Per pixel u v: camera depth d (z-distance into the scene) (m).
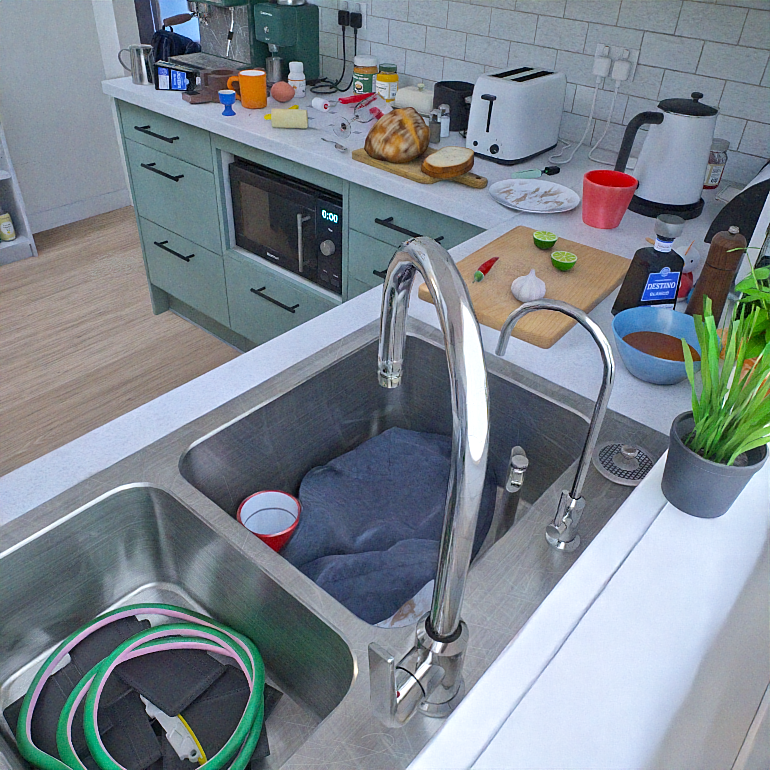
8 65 3.028
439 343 1.046
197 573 0.806
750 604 0.473
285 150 1.827
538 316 1.086
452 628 0.528
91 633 0.788
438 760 0.384
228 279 2.349
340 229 1.911
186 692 0.717
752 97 1.594
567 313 0.605
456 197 1.549
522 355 1.033
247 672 0.735
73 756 0.632
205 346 2.657
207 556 0.770
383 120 1.650
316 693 0.715
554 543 0.726
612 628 0.453
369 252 1.833
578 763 0.382
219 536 0.730
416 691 0.523
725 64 1.601
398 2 2.104
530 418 0.979
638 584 0.483
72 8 3.129
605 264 1.248
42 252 3.251
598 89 1.818
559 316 1.088
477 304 1.109
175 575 0.849
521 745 0.389
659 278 1.052
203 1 2.194
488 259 1.246
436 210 1.576
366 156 1.700
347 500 1.017
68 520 0.740
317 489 1.008
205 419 0.876
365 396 1.087
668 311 1.031
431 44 2.091
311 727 0.723
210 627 0.773
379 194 1.720
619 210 1.403
